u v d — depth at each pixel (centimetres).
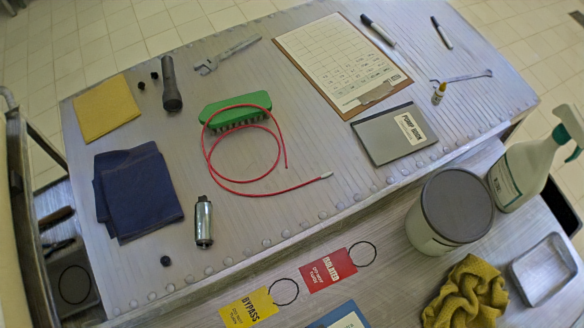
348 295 58.3
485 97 87.0
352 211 58.8
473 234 50.9
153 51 198.0
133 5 219.3
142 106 84.0
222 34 95.2
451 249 55.9
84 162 76.7
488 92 87.7
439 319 53.7
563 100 188.3
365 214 63.7
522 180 56.5
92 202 72.4
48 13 221.4
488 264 55.0
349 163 77.5
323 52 91.7
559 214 89.1
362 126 80.5
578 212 154.4
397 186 60.9
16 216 62.9
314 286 58.8
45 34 210.2
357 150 79.0
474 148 66.0
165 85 82.5
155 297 63.7
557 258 60.1
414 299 57.9
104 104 83.1
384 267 60.5
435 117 83.4
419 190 67.2
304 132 80.9
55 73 192.3
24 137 71.4
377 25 97.8
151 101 84.6
